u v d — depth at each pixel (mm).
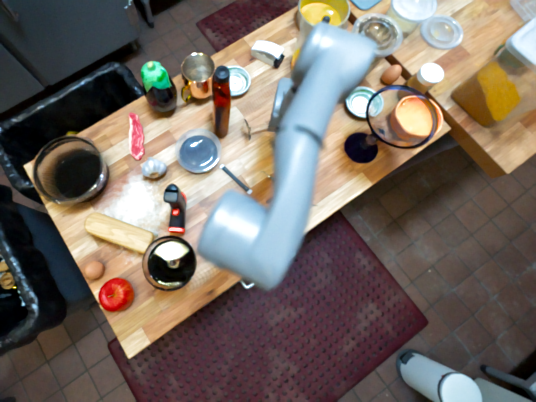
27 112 862
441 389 1152
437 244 1556
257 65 797
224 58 802
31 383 1406
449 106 742
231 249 208
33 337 824
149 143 743
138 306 649
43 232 1065
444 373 1189
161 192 712
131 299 622
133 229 628
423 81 680
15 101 1519
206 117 760
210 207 702
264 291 1502
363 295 1483
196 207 702
